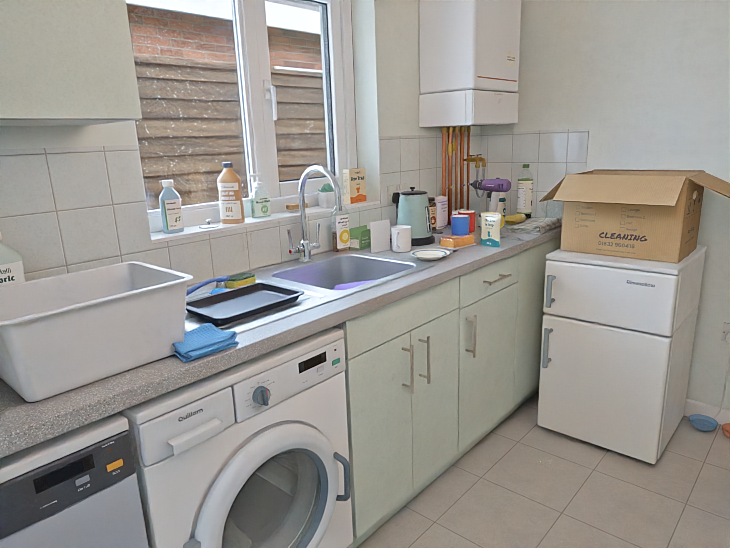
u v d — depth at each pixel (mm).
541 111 2726
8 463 894
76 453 964
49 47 1072
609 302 2109
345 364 1523
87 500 996
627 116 2465
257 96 1990
